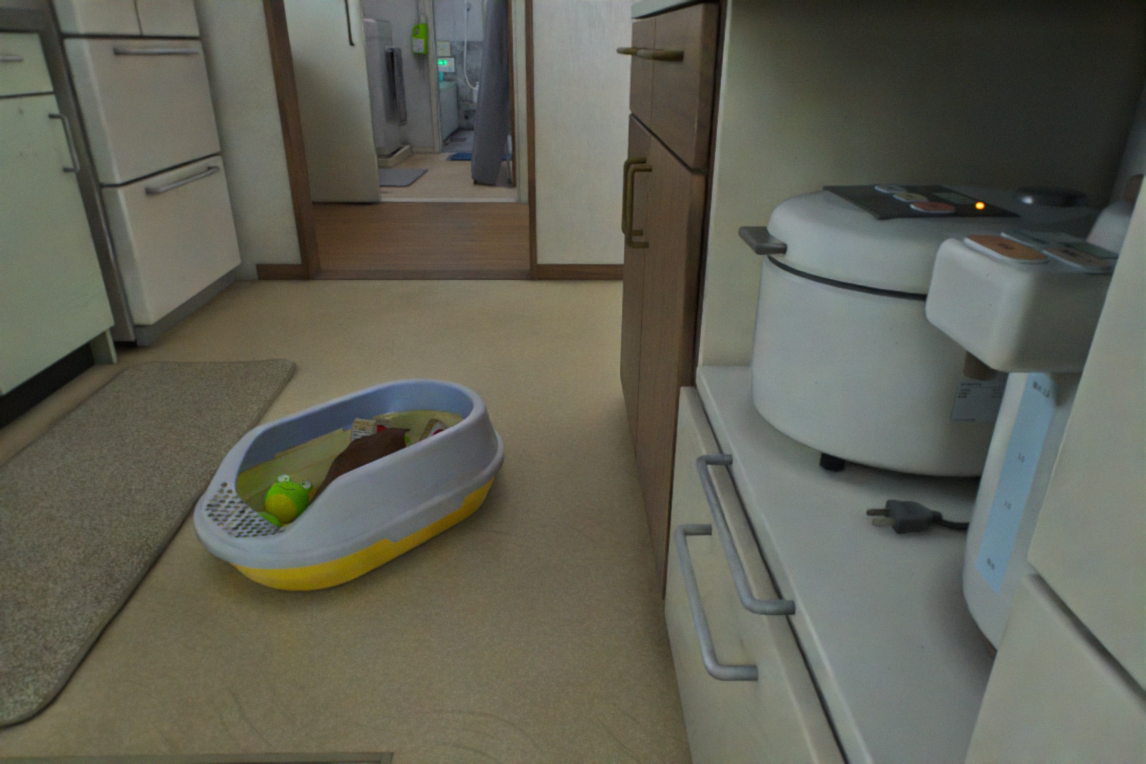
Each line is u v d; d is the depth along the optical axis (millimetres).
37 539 1314
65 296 1809
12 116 1639
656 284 1120
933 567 538
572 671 1049
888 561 544
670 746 939
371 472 1194
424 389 1539
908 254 553
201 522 1202
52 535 1325
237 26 2429
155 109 2113
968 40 741
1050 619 226
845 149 782
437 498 1268
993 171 793
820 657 463
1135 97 765
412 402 1560
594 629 1124
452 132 7198
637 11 1361
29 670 1039
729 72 750
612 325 2335
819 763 432
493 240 3335
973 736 268
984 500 449
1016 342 337
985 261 353
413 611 1159
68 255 1821
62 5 1772
